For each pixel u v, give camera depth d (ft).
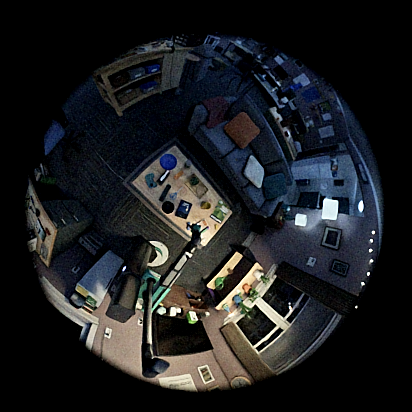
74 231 1.887
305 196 9.916
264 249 5.421
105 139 2.686
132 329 1.688
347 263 1.353
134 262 2.325
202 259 5.555
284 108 5.841
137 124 3.166
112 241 3.504
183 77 3.201
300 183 9.445
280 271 3.592
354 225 1.671
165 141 3.875
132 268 2.068
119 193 3.448
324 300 1.316
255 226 6.357
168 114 3.617
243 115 2.866
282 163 3.654
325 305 1.145
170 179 2.914
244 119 2.936
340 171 4.484
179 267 1.923
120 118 2.719
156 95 3.064
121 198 3.514
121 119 2.758
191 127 3.395
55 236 0.981
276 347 1.232
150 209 4.102
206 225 3.609
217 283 4.908
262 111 6.170
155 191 2.788
